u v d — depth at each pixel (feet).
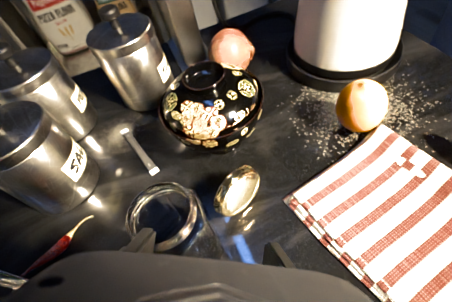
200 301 0.223
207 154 1.304
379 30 1.190
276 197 1.119
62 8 5.620
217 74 1.090
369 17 1.145
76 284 0.224
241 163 1.244
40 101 1.261
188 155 1.318
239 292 0.242
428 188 1.020
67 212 1.233
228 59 1.438
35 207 1.176
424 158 1.060
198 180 1.226
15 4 6.299
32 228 1.212
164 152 1.352
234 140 1.066
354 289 0.287
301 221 1.046
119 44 1.244
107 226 1.161
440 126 1.197
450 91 1.300
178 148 1.353
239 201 1.038
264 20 1.915
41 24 5.674
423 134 1.187
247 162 1.242
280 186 1.146
